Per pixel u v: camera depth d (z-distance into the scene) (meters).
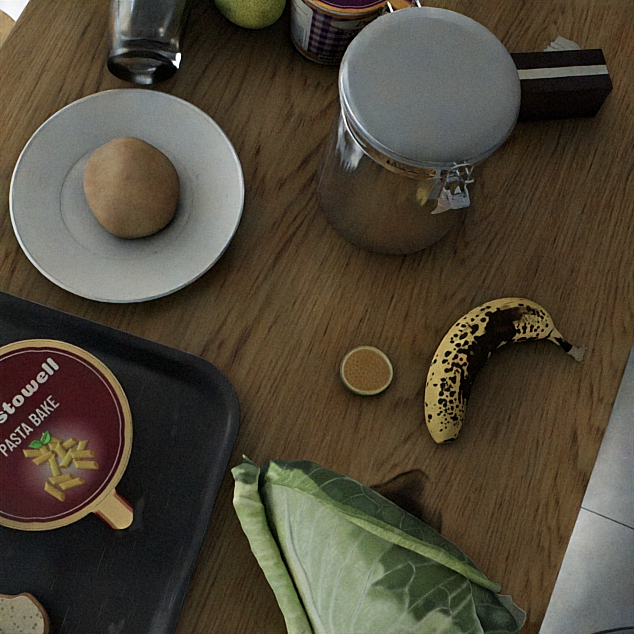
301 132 1.089
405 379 1.061
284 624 0.993
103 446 0.934
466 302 1.090
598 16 1.191
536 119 1.143
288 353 1.042
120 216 0.994
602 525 2.097
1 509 0.904
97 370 0.945
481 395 1.074
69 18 1.062
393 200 0.981
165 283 1.013
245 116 1.080
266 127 1.082
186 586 0.960
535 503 1.064
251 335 1.038
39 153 1.012
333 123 0.980
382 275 1.077
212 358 1.026
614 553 2.091
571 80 1.104
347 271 1.070
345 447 1.036
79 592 0.956
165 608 0.958
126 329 1.014
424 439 1.054
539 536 1.059
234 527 1.000
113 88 1.057
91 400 0.939
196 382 1.010
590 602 2.063
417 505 1.040
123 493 0.982
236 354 1.032
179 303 1.029
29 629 0.910
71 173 1.025
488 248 1.106
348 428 1.040
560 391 1.092
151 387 1.005
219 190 1.045
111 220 0.994
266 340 1.040
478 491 1.055
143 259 1.023
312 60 1.105
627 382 2.165
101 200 0.991
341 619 0.906
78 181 1.026
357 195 0.997
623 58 1.186
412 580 0.907
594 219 1.137
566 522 1.067
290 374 1.039
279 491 0.938
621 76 1.180
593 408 1.096
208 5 1.096
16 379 0.928
